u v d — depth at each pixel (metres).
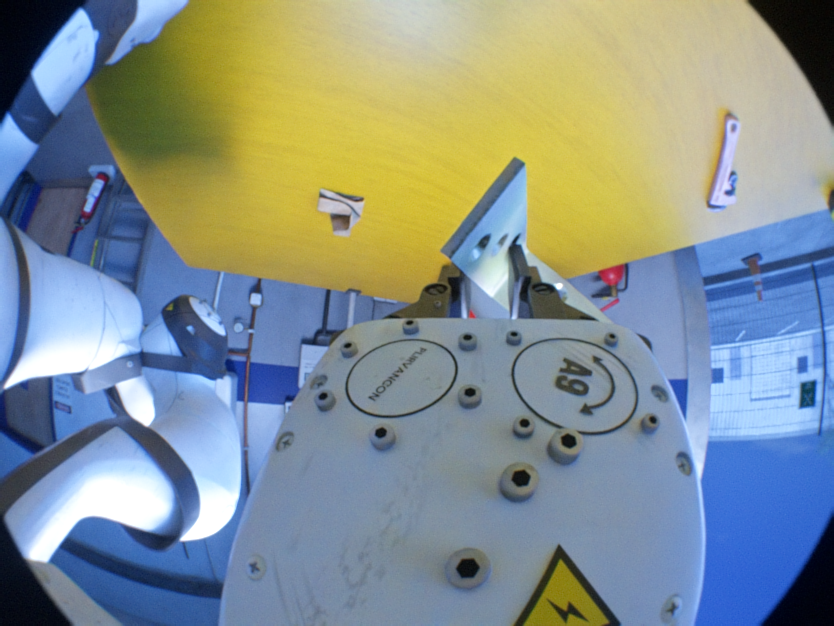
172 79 0.165
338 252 0.784
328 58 0.210
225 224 0.584
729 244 1.311
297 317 1.633
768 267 1.229
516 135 0.323
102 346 0.147
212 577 0.977
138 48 0.087
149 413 0.215
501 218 0.091
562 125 0.285
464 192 0.479
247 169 0.395
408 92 0.268
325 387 0.064
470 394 0.050
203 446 0.165
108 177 0.874
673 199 0.354
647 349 0.057
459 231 0.081
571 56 0.177
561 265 0.767
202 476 0.142
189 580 0.834
